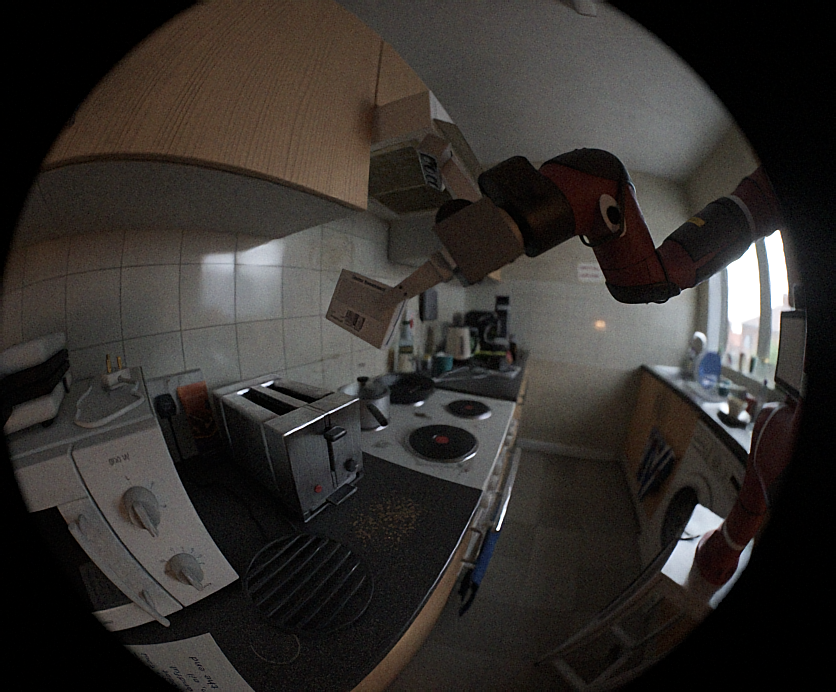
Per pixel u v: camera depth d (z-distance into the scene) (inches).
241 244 20.88
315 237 29.19
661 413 39.63
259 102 8.02
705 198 23.19
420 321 57.55
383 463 21.04
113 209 6.53
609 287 9.26
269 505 14.35
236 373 22.50
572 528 41.50
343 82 12.31
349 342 37.69
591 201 6.70
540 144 51.73
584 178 6.40
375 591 8.89
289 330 28.05
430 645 20.03
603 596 19.89
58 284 4.88
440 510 15.30
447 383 43.68
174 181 7.68
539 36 12.46
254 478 15.51
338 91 12.33
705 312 36.88
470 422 29.95
